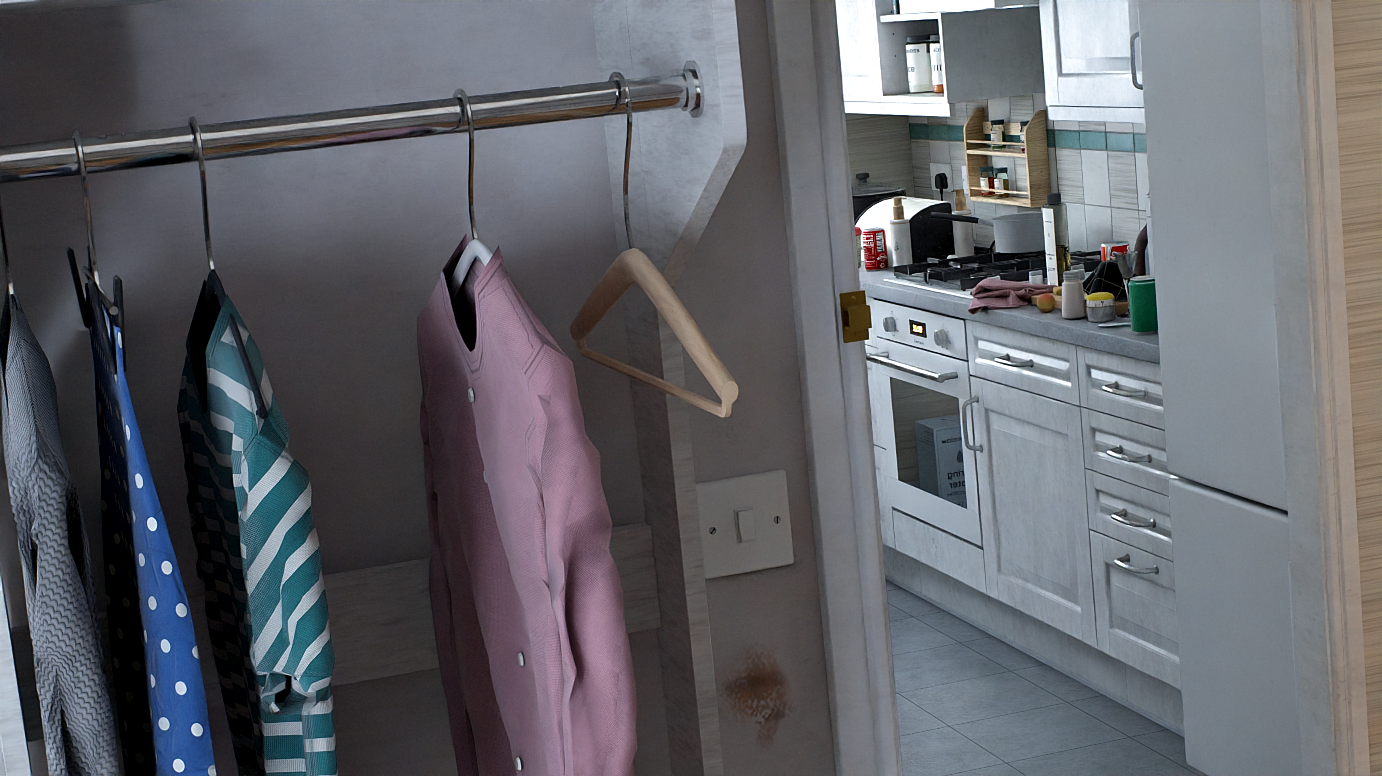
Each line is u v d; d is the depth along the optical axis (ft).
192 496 5.806
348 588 6.152
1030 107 21.436
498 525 5.303
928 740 17.229
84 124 5.900
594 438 6.433
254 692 5.114
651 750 6.610
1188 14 14.308
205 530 5.783
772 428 6.594
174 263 6.015
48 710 4.473
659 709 6.601
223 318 4.927
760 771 6.724
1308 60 12.512
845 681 6.709
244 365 4.742
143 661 5.661
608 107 5.355
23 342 4.804
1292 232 12.817
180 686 4.597
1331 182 12.650
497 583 5.554
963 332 18.912
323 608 4.611
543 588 4.923
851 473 6.654
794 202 6.465
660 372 6.085
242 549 4.775
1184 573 15.397
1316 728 13.334
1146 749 16.563
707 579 6.594
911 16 21.283
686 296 6.462
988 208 22.639
